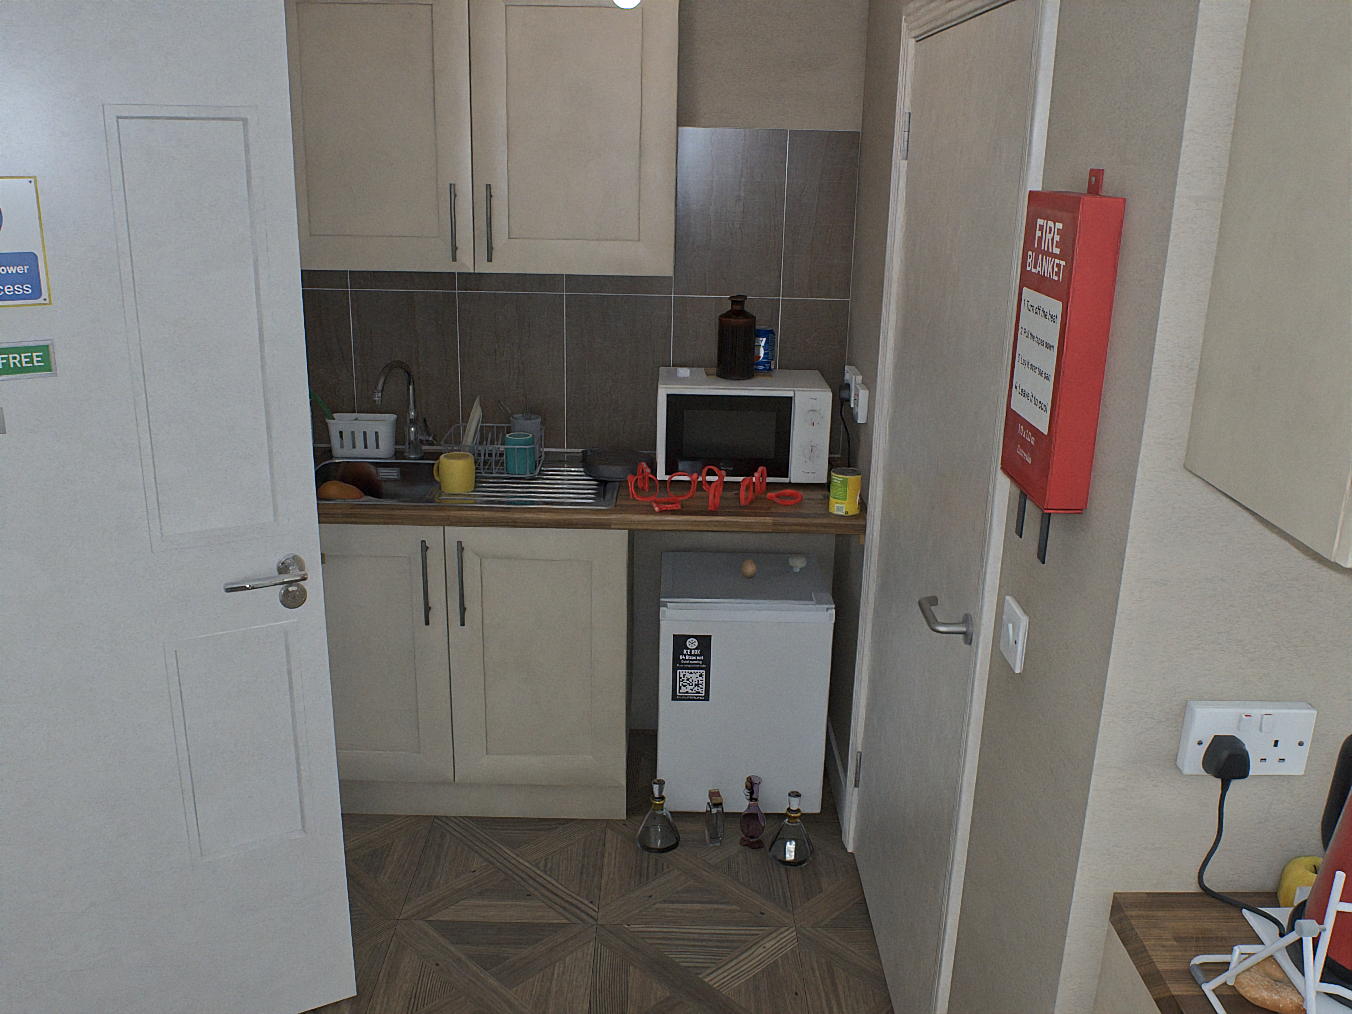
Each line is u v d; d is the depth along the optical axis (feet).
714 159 10.281
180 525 6.665
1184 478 4.083
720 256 10.537
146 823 6.971
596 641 9.600
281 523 6.888
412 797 10.277
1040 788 5.045
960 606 6.513
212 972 7.456
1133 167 4.143
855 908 9.191
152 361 6.351
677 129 10.205
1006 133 5.760
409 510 9.203
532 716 9.830
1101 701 4.364
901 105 8.183
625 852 9.865
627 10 8.957
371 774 9.966
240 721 7.164
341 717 9.827
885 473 8.837
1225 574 4.193
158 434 6.470
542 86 9.123
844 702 10.567
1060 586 4.854
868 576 9.245
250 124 6.207
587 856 9.795
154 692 6.785
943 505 6.964
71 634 6.461
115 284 6.097
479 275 10.577
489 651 9.648
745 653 9.860
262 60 6.157
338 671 9.698
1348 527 3.061
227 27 6.028
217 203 6.299
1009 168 5.703
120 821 6.887
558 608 9.535
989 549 5.721
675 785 10.239
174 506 6.620
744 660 9.880
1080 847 4.539
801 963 8.548
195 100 6.048
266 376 6.621
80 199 5.904
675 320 10.709
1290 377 3.361
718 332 10.114
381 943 8.644
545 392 10.906
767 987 8.292
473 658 9.641
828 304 10.671
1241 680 4.322
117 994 7.167
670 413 9.843
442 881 9.405
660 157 9.269
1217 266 3.831
